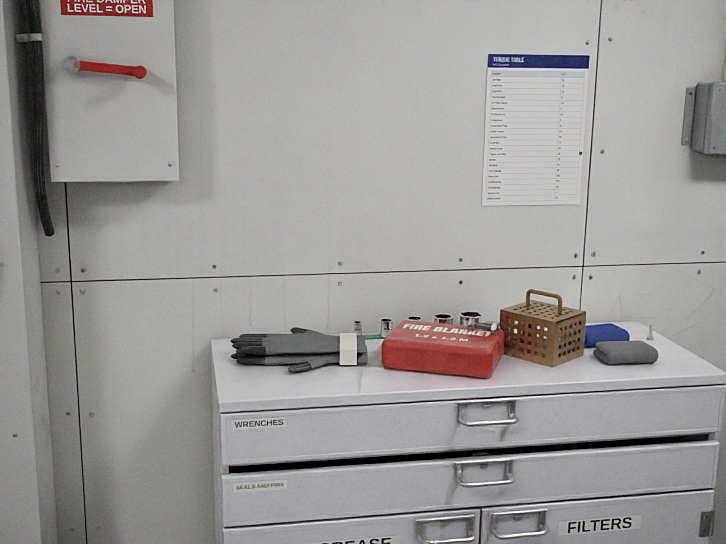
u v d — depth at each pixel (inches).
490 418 64.71
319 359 67.43
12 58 61.65
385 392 62.75
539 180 76.69
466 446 64.82
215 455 70.31
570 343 69.51
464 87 73.81
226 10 69.07
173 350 74.18
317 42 70.85
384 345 66.92
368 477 63.96
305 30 70.48
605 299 80.41
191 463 76.63
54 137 64.94
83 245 70.97
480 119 74.65
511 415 64.52
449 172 75.16
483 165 75.49
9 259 62.32
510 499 66.48
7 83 59.85
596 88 75.90
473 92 74.04
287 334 70.44
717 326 83.12
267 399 61.23
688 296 81.88
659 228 79.82
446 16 72.26
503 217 76.91
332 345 68.18
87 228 70.74
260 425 61.58
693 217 80.20
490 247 77.29
